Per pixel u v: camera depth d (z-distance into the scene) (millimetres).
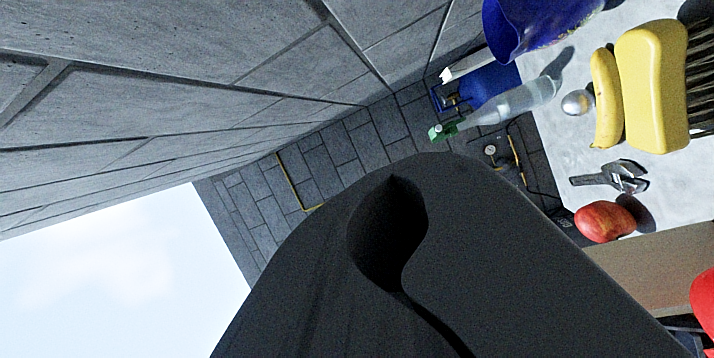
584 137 442
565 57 408
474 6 564
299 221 1990
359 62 590
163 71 279
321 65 494
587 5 277
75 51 201
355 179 1791
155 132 443
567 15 281
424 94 1547
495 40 374
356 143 1724
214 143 730
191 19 223
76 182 516
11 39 169
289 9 272
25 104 237
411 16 453
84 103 272
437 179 61
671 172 306
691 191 291
